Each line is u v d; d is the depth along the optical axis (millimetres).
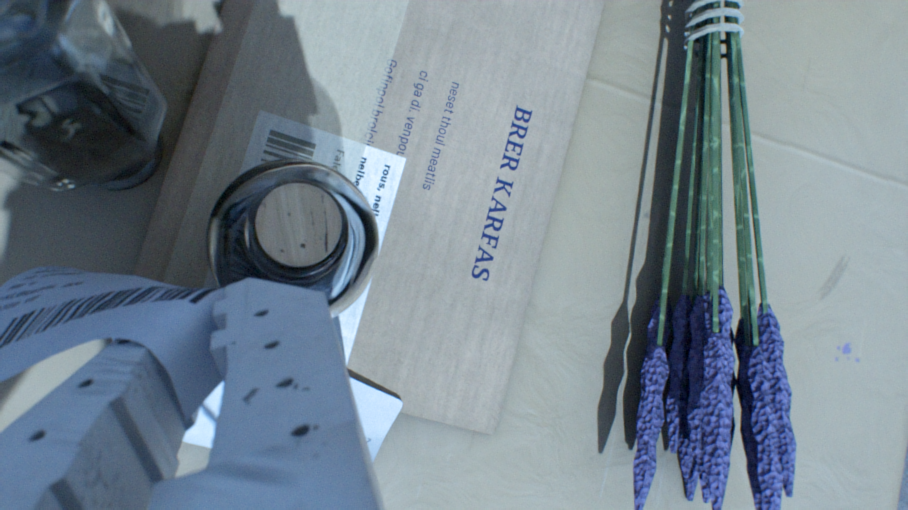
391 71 234
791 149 275
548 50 249
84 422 83
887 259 283
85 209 212
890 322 281
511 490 238
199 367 104
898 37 292
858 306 278
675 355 240
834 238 277
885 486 274
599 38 259
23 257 207
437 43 239
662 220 259
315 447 57
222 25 222
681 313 241
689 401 232
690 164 264
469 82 241
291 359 87
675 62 266
